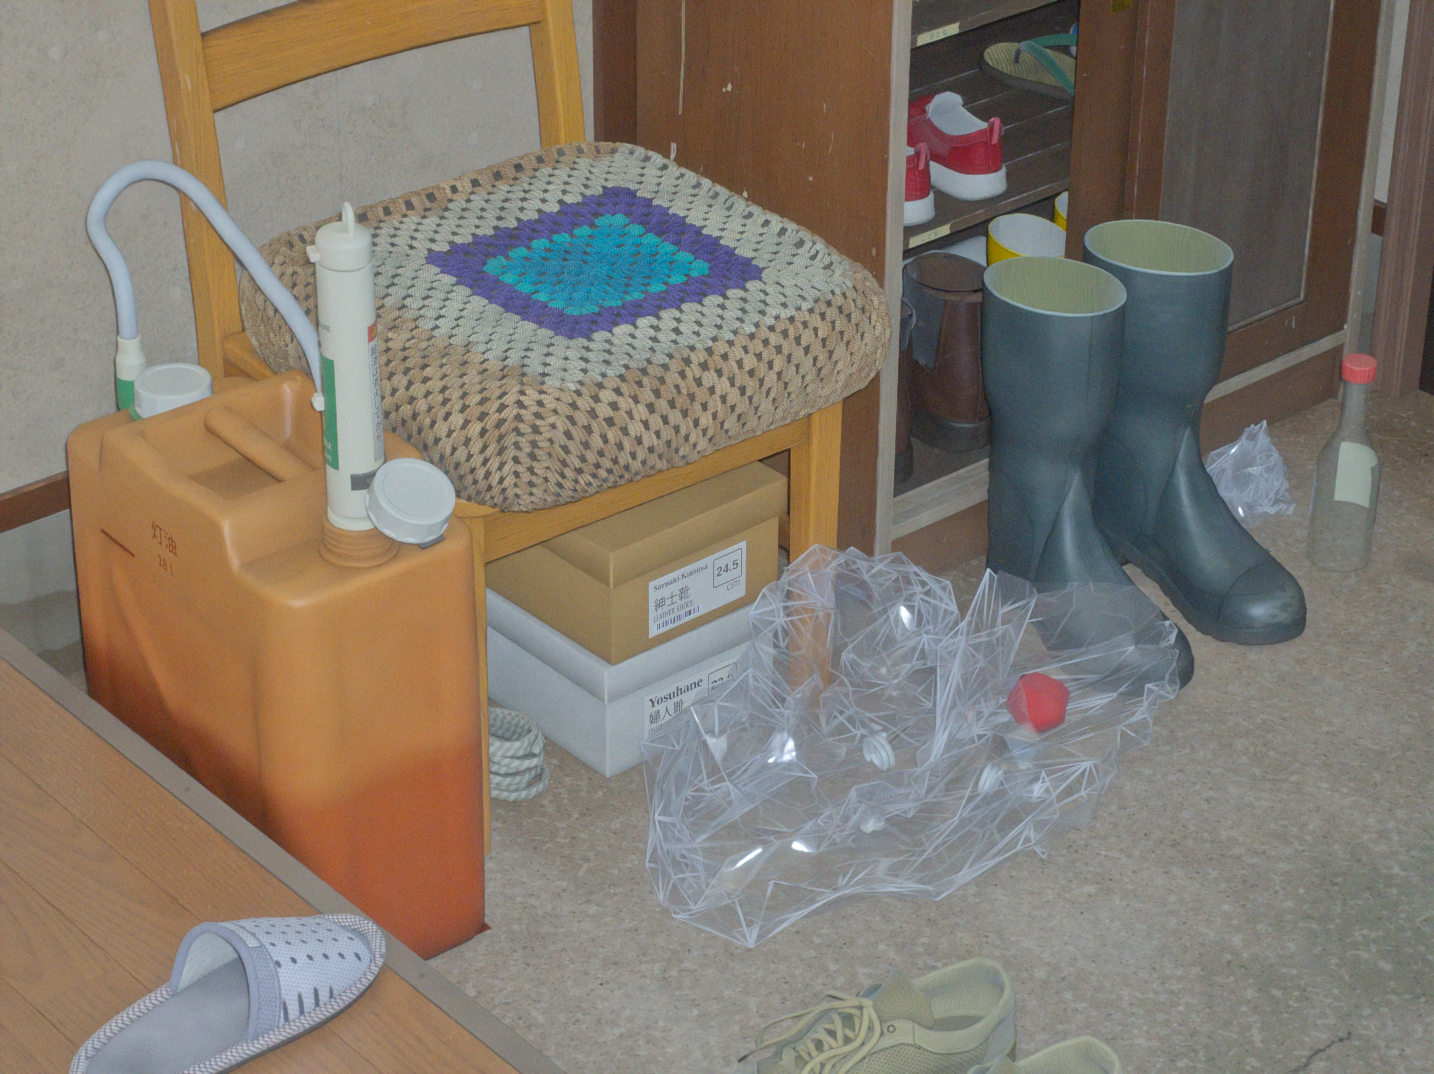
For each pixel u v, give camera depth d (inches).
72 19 111.47
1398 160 136.26
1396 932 109.31
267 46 113.64
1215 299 121.72
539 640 116.62
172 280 118.29
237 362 113.90
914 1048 99.78
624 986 106.60
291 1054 93.02
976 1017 103.68
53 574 119.53
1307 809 115.24
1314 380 139.66
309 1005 93.45
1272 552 130.06
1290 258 135.31
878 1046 99.47
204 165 112.20
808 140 120.10
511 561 116.84
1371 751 118.31
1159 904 110.52
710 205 114.99
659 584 114.18
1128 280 122.09
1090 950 108.37
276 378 106.85
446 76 122.79
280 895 99.32
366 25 116.09
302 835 102.11
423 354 104.61
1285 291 135.95
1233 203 131.46
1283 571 124.56
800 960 107.81
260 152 118.63
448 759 104.17
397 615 100.52
